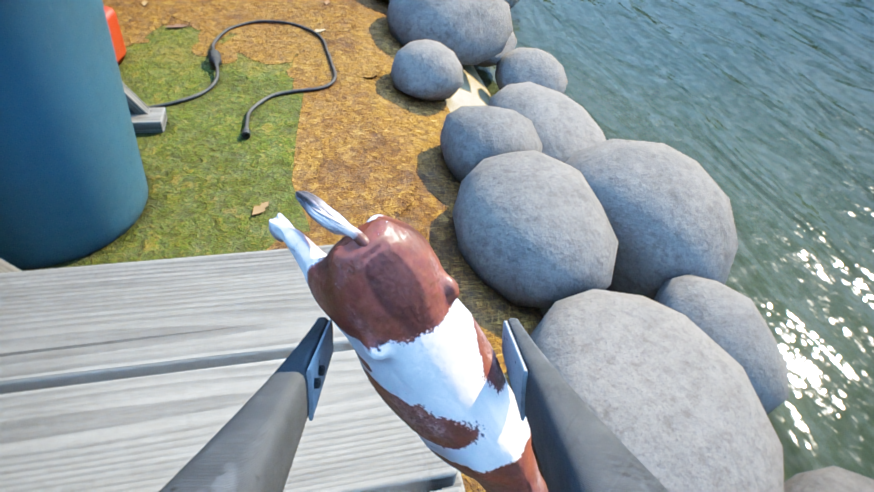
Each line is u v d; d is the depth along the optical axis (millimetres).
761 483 984
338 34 2401
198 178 1596
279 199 1556
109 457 439
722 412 1026
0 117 1055
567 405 120
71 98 1133
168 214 1474
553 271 1301
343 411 484
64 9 1057
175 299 559
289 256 616
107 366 498
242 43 2256
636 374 1072
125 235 1404
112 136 1266
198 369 519
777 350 1368
